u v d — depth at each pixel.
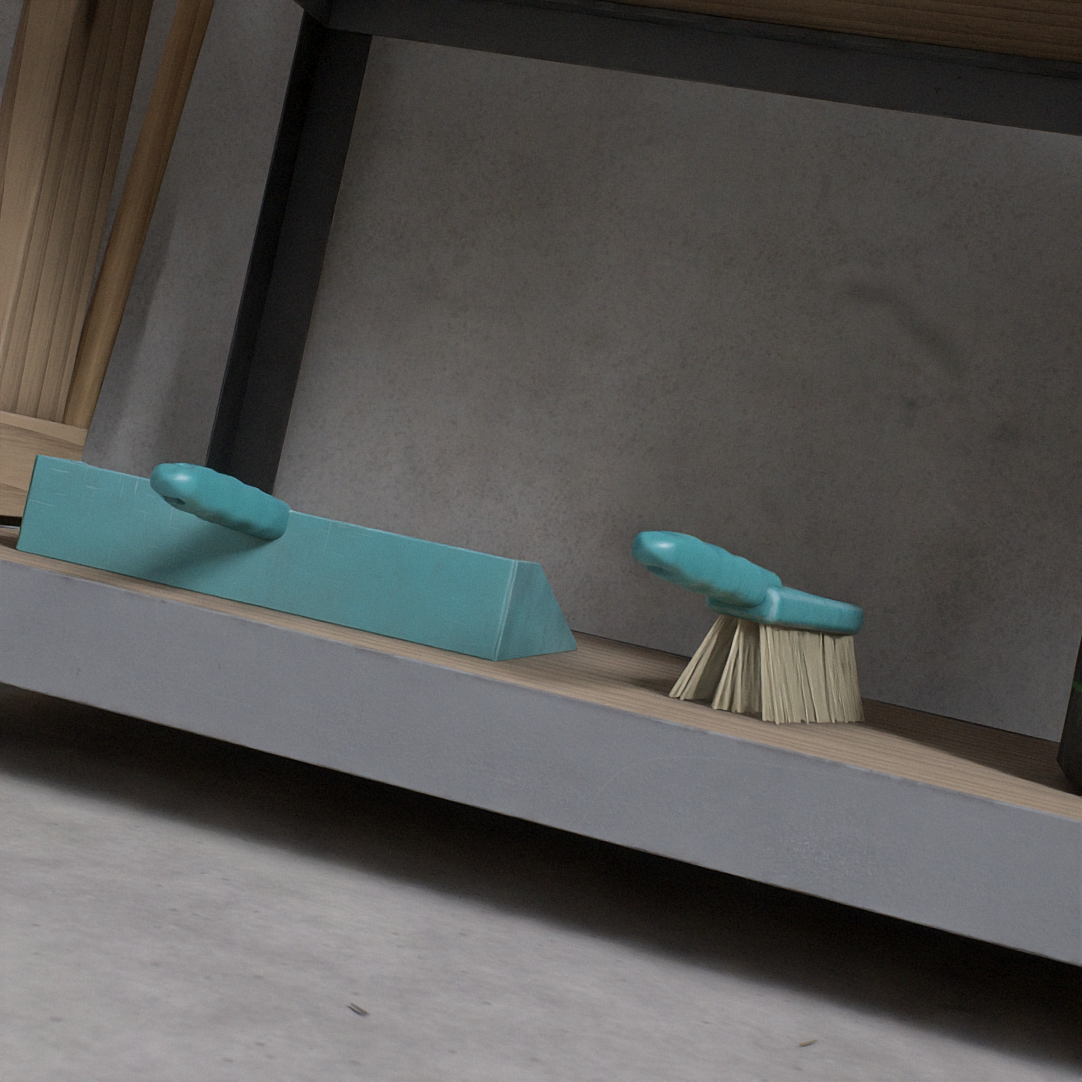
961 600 1.217
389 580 0.855
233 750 1.061
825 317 1.252
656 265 1.285
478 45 1.270
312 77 1.302
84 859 0.720
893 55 1.194
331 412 1.342
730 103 1.279
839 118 1.259
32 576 0.806
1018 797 0.735
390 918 0.731
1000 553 1.213
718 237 1.275
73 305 1.201
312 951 0.655
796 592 0.860
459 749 0.750
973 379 1.224
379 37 1.351
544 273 1.306
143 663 0.789
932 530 1.225
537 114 1.315
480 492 1.308
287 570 0.865
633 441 1.282
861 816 0.707
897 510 1.232
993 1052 0.726
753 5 1.171
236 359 1.279
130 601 0.793
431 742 0.753
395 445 1.327
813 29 1.192
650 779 0.729
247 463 1.300
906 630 1.225
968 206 1.232
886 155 1.249
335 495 1.337
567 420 1.295
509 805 0.743
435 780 0.752
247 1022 0.557
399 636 0.853
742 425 1.263
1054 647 1.200
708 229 1.278
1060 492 1.205
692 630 1.263
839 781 0.710
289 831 0.861
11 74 1.143
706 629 1.260
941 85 1.186
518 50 1.262
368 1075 0.532
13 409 1.160
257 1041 0.541
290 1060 0.530
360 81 1.296
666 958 0.766
